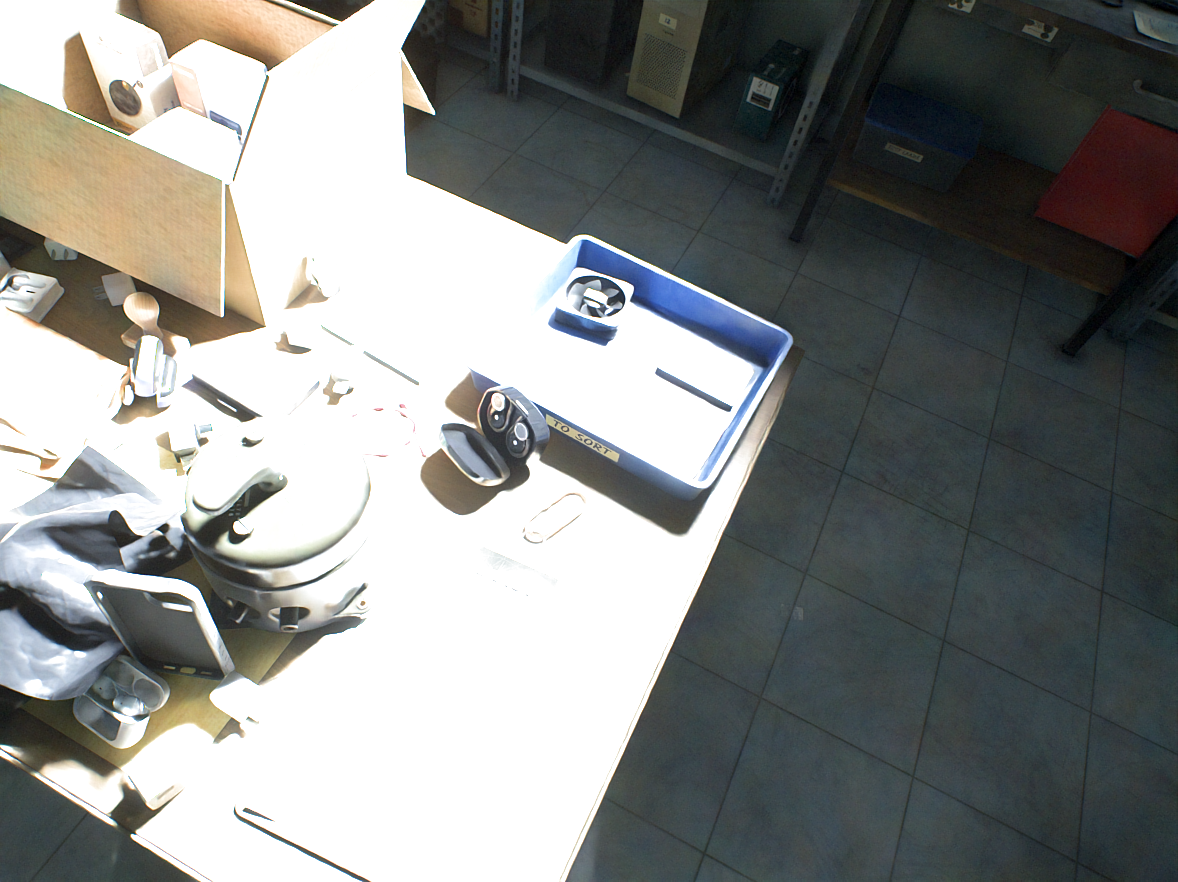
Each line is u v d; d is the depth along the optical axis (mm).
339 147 910
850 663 1593
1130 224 2116
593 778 688
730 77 2585
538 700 716
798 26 2471
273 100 707
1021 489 1910
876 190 2190
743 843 1375
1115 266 2133
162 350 833
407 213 1072
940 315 2235
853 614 1657
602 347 973
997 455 1963
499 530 814
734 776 1437
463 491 835
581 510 836
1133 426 2082
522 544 805
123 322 904
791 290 2213
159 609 614
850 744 1499
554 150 2438
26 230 964
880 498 1839
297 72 706
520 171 2357
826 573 1705
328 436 697
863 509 1815
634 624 775
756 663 1567
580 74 2428
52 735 652
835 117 2606
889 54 2340
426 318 967
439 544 792
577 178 2374
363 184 987
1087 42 1697
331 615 722
